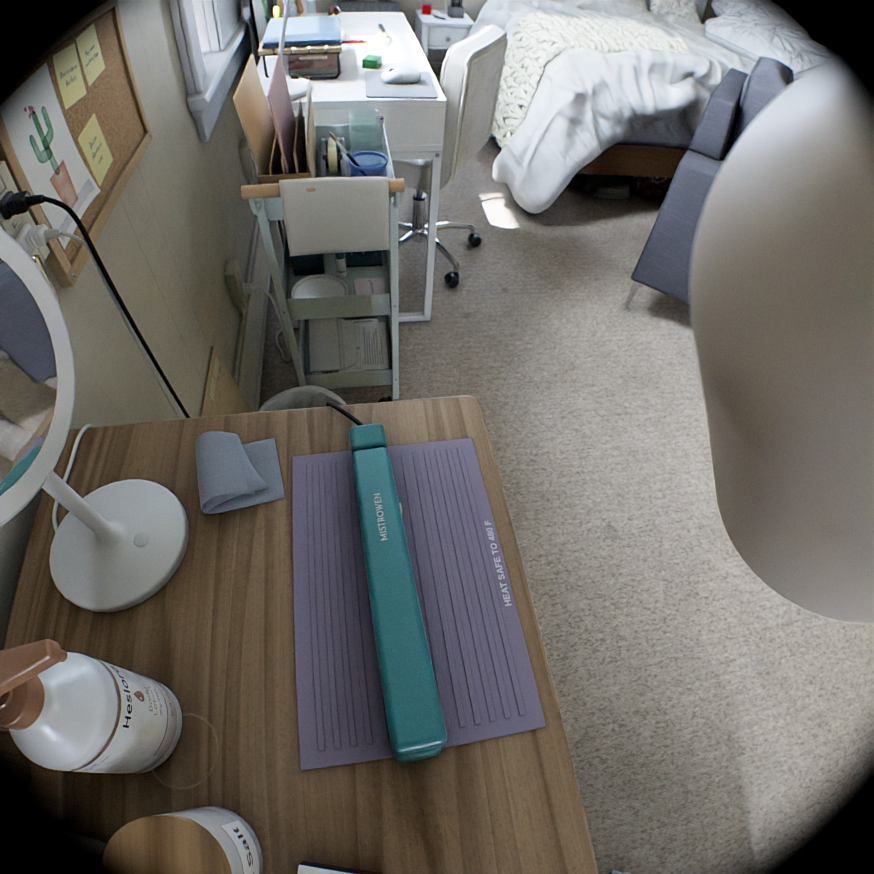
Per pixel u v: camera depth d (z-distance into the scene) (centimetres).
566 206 241.1
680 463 151.8
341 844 30.6
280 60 96.0
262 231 98.3
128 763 27.6
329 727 34.9
